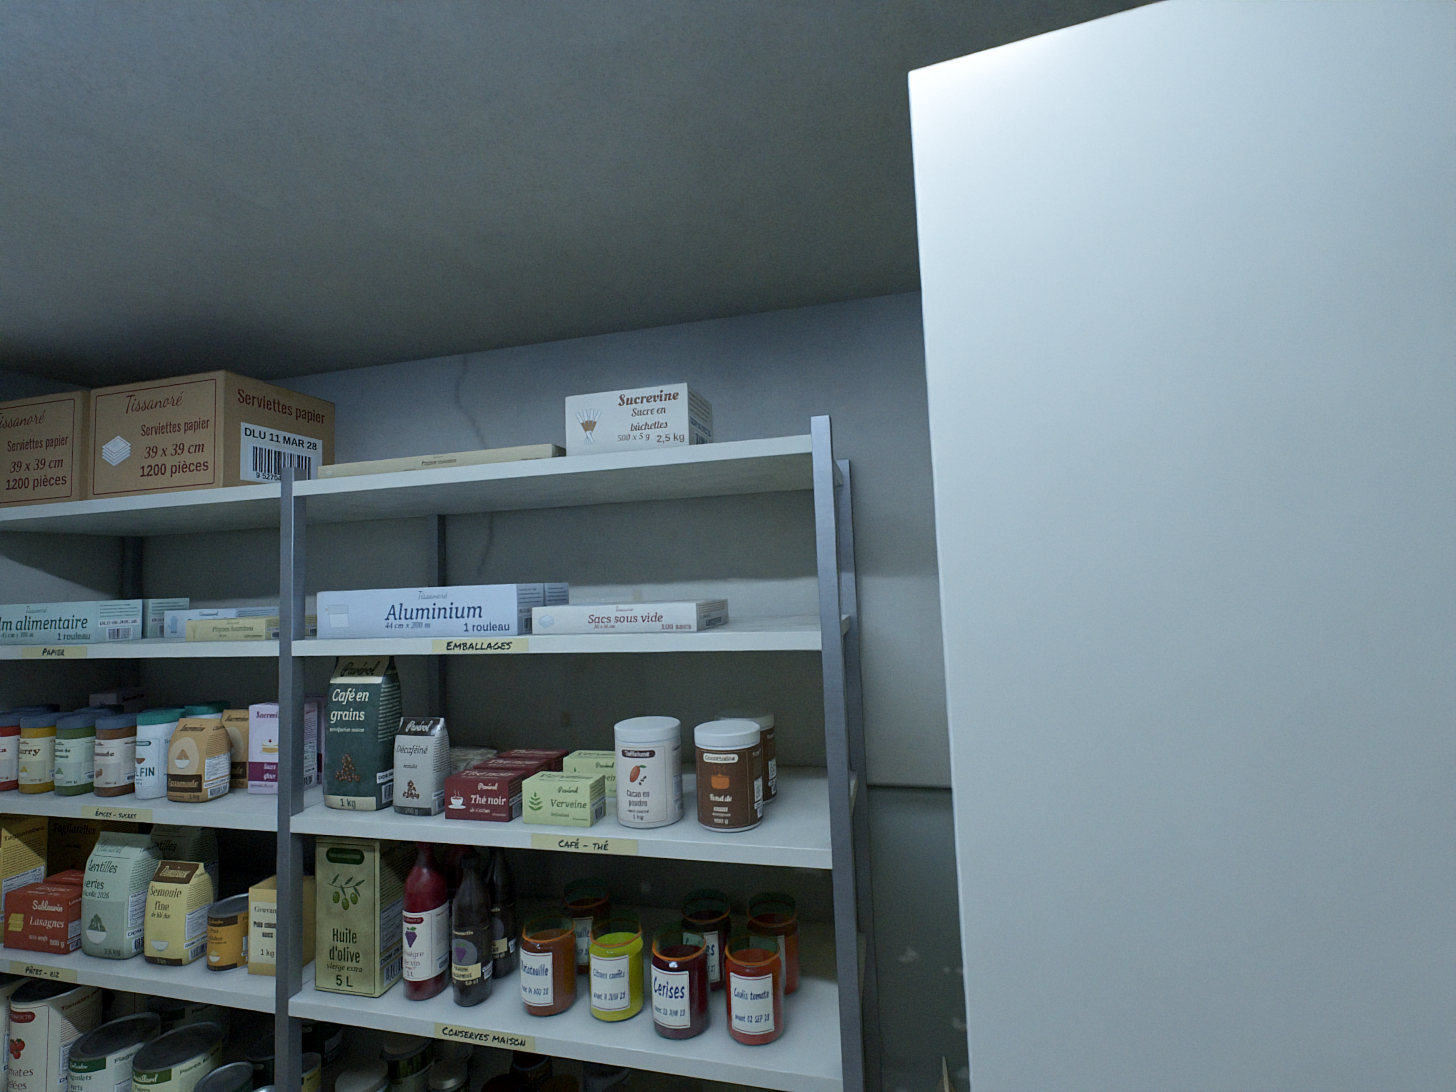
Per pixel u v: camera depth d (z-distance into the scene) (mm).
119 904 1440
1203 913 409
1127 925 422
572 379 1730
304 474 1373
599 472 1205
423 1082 1421
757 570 1578
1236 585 413
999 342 467
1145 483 433
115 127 902
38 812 1465
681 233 1234
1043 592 449
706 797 1144
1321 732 395
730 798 1130
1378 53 405
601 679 1659
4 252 1209
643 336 1688
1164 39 443
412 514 1744
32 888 1537
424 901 1265
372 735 1315
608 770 1346
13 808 1485
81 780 1506
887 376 1531
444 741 1301
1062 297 455
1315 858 393
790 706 1539
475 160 1001
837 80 868
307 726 1486
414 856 1377
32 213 1092
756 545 1582
